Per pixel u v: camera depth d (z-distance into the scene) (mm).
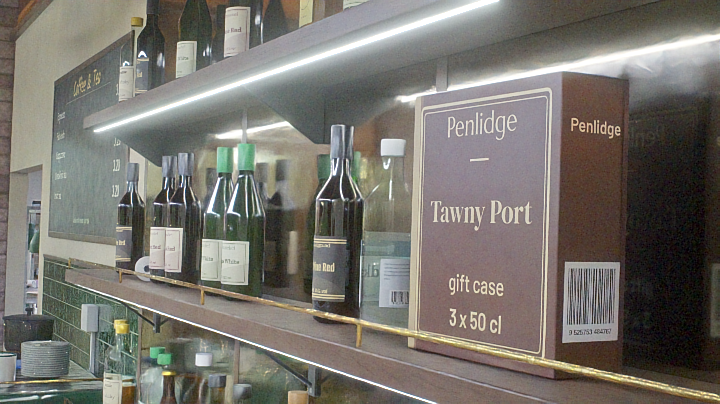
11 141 5590
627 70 1111
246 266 1826
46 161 4515
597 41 1159
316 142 1821
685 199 1026
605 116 1005
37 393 2798
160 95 2111
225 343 2260
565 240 977
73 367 3282
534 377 984
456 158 1127
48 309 4314
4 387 2837
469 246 1098
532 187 1010
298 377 1804
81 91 3834
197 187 2489
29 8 8819
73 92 3978
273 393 1995
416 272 1189
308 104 1813
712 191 994
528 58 1278
